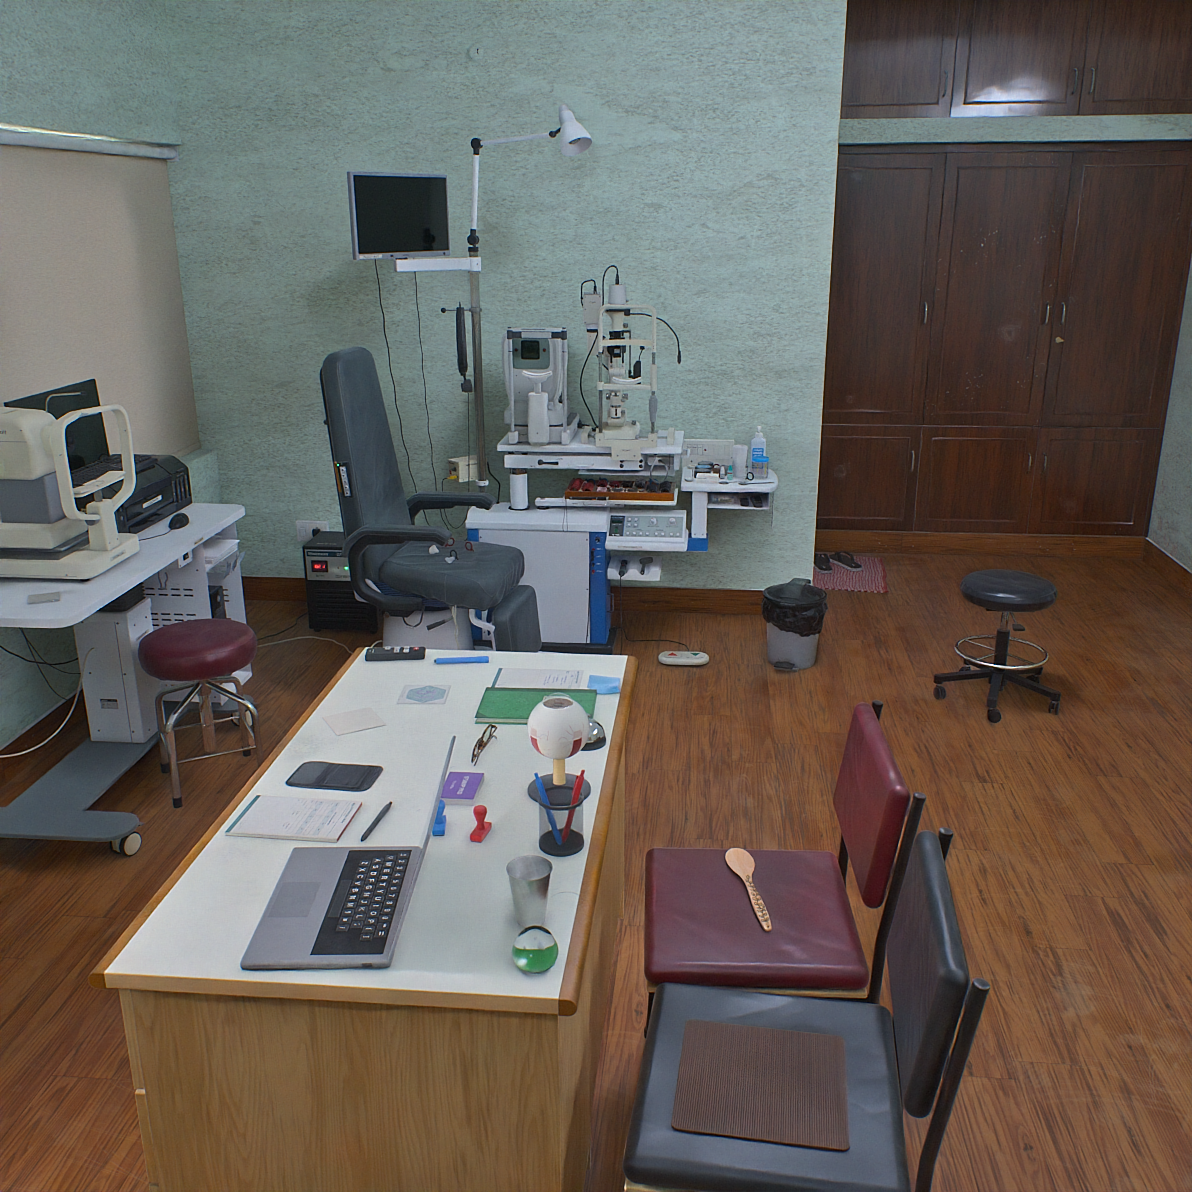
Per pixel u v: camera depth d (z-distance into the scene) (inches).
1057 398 239.81
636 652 197.50
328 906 73.25
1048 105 222.90
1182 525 229.47
